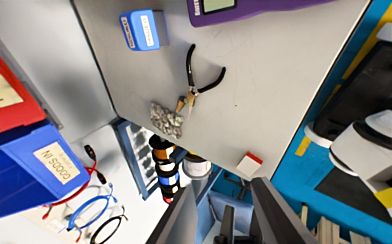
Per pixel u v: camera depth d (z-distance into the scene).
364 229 1.329
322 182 1.294
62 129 0.491
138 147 0.800
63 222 0.595
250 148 0.338
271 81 0.246
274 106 0.264
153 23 0.265
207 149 0.418
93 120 0.559
